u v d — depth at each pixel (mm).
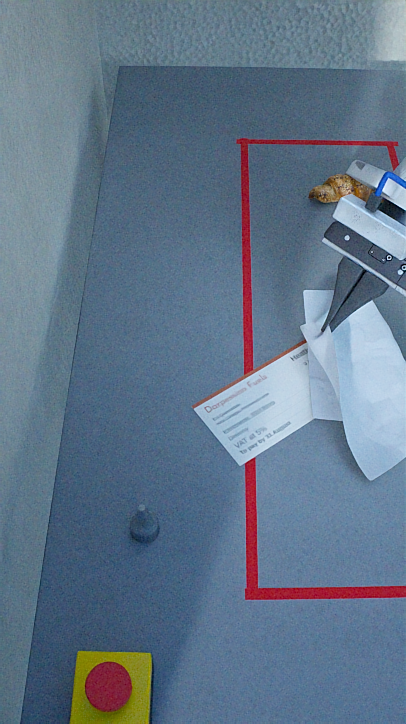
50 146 966
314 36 1347
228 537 749
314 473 794
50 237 979
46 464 973
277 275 975
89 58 1264
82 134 1211
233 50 1374
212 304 943
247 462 802
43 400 951
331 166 1116
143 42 1363
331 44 1360
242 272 978
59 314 1048
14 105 781
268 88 1245
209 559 735
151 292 955
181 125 1178
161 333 913
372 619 698
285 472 795
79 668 619
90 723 592
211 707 649
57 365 1039
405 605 706
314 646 682
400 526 757
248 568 729
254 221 1039
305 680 663
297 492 780
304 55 1380
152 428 829
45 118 933
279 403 849
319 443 817
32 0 846
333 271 980
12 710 800
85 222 1259
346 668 670
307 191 1079
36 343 907
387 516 764
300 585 718
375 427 828
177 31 1343
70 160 1110
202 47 1370
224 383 867
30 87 849
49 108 955
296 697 654
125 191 1078
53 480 1020
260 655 677
